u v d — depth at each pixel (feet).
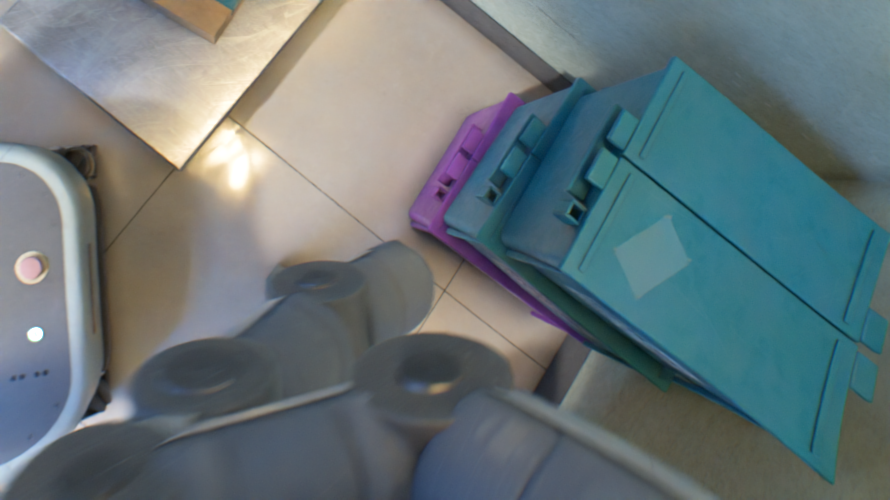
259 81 4.391
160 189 4.089
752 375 2.332
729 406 2.580
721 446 2.927
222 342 0.307
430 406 0.199
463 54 4.777
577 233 2.325
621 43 3.734
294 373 0.306
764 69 3.078
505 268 3.357
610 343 2.994
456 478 0.177
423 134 4.561
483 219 3.090
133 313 3.883
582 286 2.277
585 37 3.941
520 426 0.182
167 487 0.171
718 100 2.580
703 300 2.359
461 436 0.186
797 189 2.569
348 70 4.549
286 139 4.339
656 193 2.419
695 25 3.166
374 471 0.185
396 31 4.701
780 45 2.871
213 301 4.002
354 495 0.180
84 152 3.677
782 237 2.500
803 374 2.379
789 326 2.414
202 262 4.043
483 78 4.767
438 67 4.708
